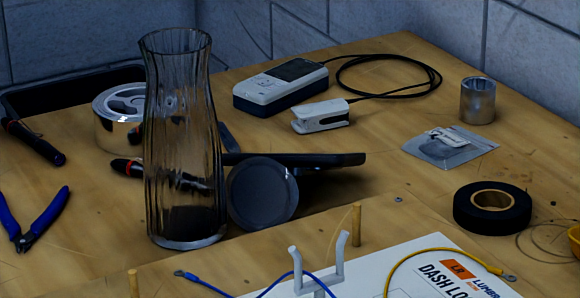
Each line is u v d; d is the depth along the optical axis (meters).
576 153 1.240
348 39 1.760
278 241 1.055
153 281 0.999
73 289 0.988
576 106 1.311
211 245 1.051
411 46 1.522
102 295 0.980
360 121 1.320
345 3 1.740
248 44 2.101
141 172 1.195
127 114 1.245
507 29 1.394
